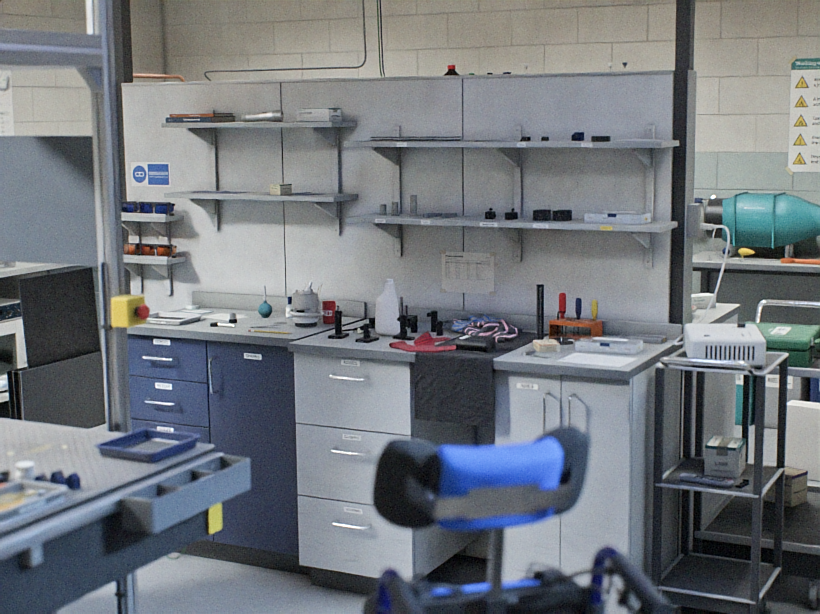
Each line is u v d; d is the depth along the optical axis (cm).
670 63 730.9
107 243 328.5
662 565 445.8
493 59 777.6
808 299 711.8
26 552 257.7
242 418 479.1
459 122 477.3
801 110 702.8
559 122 460.2
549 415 415.6
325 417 453.4
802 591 463.9
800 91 701.7
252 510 482.9
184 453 308.9
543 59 763.7
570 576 211.3
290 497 474.5
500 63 776.0
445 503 208.0
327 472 456.3
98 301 734.5
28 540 256.4
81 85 811.9
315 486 459.3
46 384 524.2
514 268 475.7
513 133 468.5
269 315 507.5
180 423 492.2
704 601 420.1
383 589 212.1
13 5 756.9
